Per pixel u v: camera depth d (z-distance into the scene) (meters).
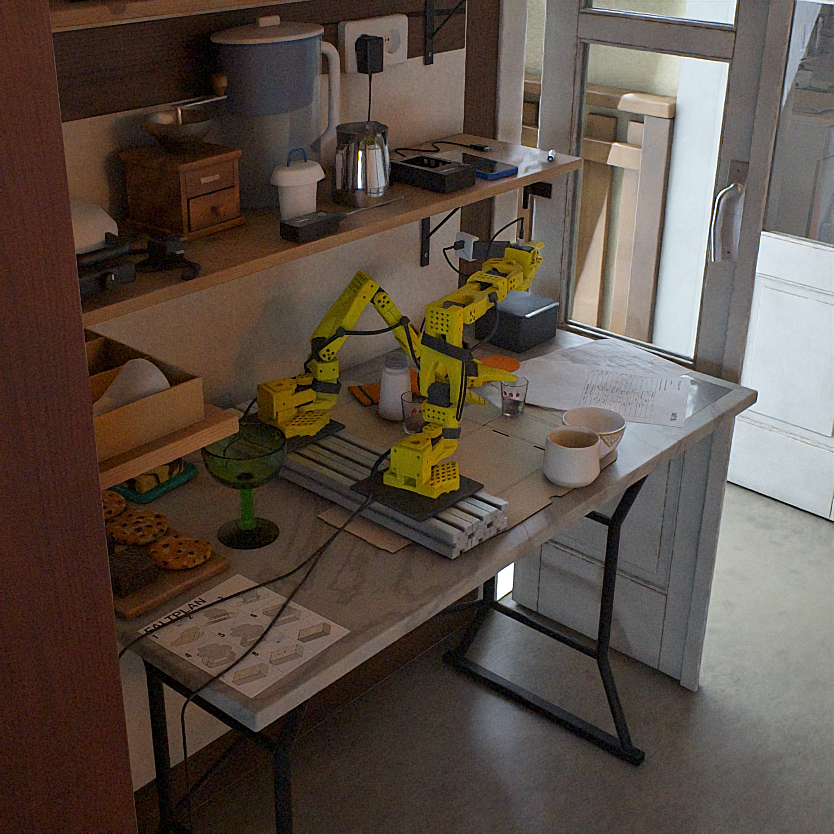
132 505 1.811
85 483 1.039
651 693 2.642
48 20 0.888
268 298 2.063
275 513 1.796
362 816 2.305
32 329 0.954
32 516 1.007
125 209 1.790
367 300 1.892
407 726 2.535
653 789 2.380
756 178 2.165
